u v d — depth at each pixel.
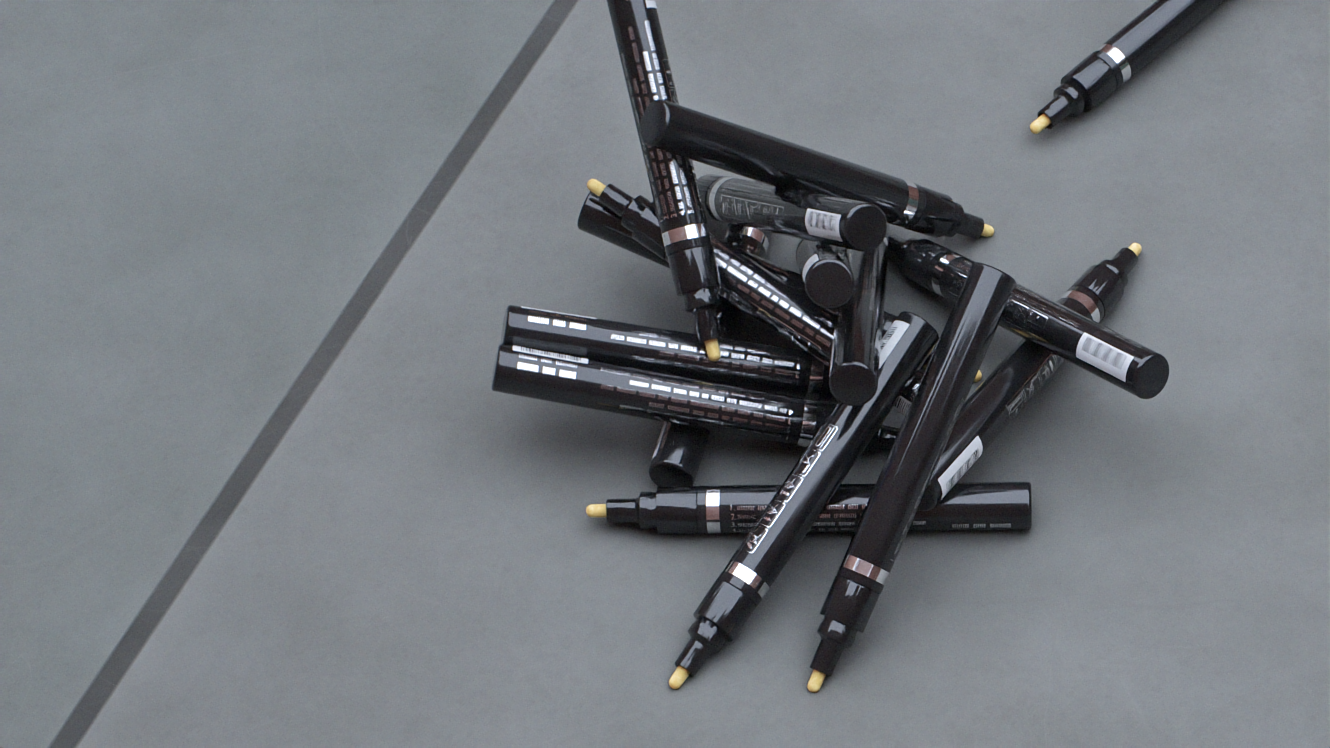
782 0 1.353
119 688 1.176
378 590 1.199
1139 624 1.195
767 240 1.275
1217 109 1.324
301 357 1.254
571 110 1.321
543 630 1.191
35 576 1.201
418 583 1.201
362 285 1.273
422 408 1.242
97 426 1.236
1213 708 1.177
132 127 1.314
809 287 1.147
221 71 1.330
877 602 1.199
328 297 1.270
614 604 1.197
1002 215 1.294
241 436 1.235
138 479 1.224
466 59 1.334
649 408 1.209
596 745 1.166
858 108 1.323
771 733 1.169
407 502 1.220
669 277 1.276
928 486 1.190
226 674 1.180
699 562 1.207
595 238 1.286
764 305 1.224
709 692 1.178
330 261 1.279
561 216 1.292
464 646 1.187
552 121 1.317
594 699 1.176
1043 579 1.205
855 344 1.182
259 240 1.284
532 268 1.278
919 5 1.352
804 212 1.202
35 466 1.227
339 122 1.316
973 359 1.181
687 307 1.216
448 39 1.340
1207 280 1.278
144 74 1.329
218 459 1.229
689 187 1.213
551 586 1.201
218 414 1.240
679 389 1.210
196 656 1.183
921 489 1.179
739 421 1.214
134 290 1.271
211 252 1.281
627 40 1.212
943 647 1.189
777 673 1.182
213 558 1.206
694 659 1.177
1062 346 1.213
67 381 1.247
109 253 1.280
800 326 1.222
